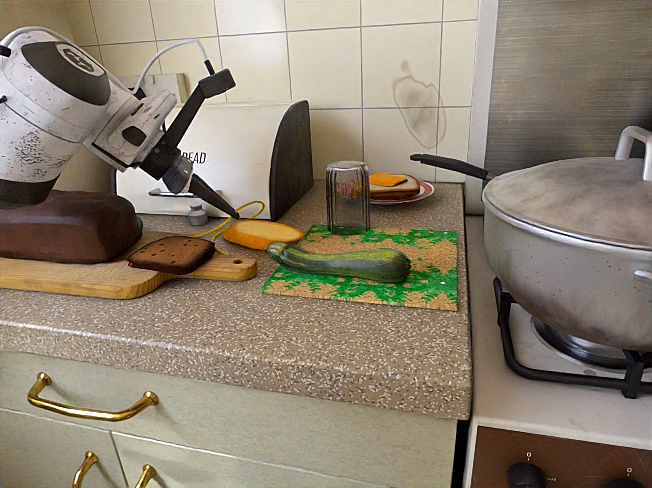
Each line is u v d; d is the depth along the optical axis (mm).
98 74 462
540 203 400
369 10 823
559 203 389
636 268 335
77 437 597
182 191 549
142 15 937
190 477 566
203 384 493
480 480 417
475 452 405
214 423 514
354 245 622
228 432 513
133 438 565
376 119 897
